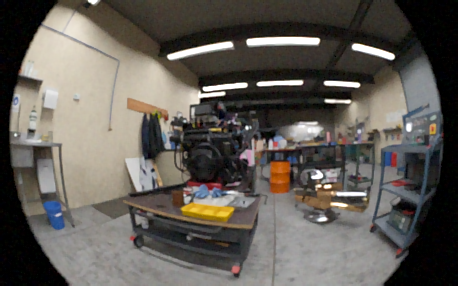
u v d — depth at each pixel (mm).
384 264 350
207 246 955
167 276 743
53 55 942
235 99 8148
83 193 1601
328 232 1182
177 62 4432
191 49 3202
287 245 1139
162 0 2009
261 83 5334
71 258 464
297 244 1121
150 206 1036
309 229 1348
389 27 1462
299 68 4957
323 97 7048
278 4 2216
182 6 2283
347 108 7322
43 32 535
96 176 1917
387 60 2635
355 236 928
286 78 5111
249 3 2281
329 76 4763
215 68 5219
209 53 4228
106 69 2080
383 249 519
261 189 3231
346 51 3305
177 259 977
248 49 4032
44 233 457
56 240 525
